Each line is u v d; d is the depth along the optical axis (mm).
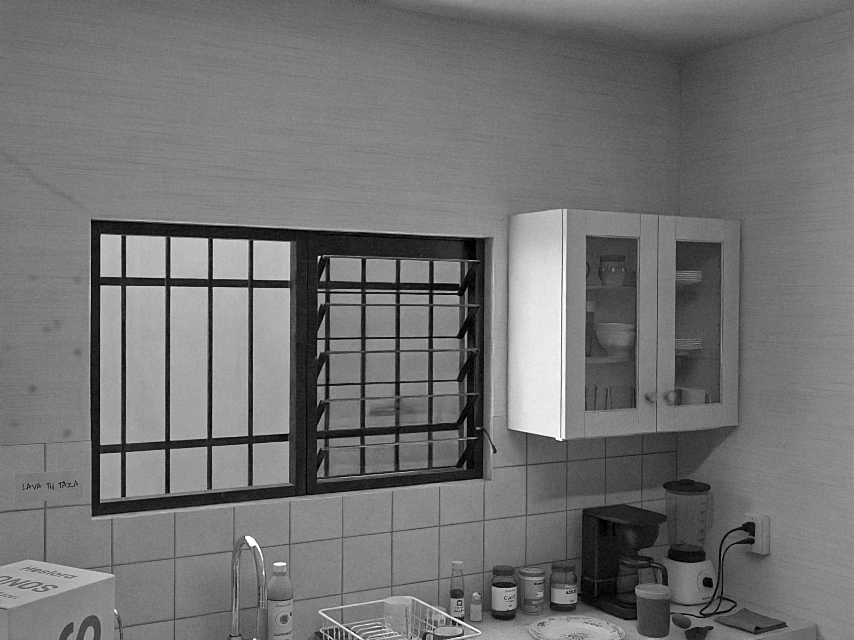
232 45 2693
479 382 3162
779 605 3141
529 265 3048
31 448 2454
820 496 3010
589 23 3085
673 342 3109
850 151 2918
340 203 2858
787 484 3114
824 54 2994
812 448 3034
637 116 3406
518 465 3184
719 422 3214
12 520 2435
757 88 3212
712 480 3380
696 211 3440
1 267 2414
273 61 2752
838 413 2955
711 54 3380
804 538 3059
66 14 2479
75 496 2504
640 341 3042
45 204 2462
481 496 3113
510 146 3147
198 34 2646
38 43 2448
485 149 3100
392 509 2959
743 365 3264
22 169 2434
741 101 3269
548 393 2968
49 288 2469
